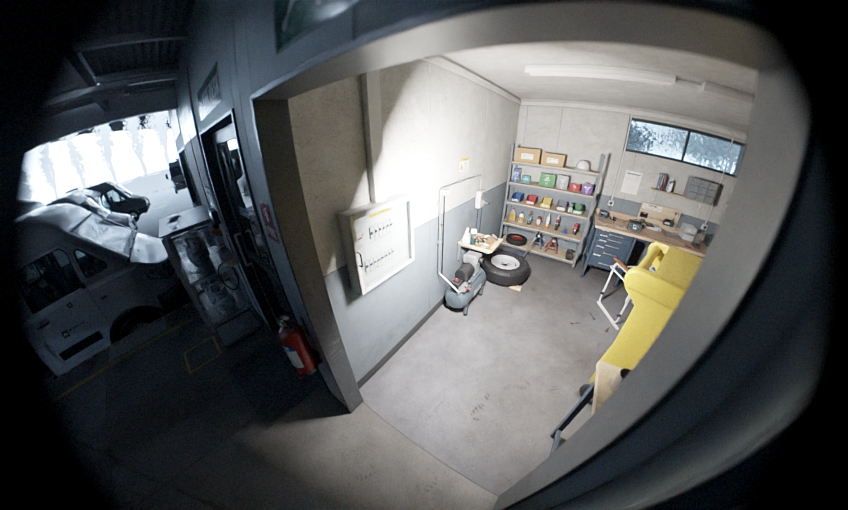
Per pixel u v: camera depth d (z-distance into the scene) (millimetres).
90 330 1564
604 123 2852
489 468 1307
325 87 965
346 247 1334
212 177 1555
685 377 243
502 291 3096
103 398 1183
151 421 1225
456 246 2765
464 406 1736
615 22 190
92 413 998
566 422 1308
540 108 3287
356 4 321
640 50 930
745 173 189
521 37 295
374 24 325
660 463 290
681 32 154
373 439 1494
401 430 1564
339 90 1029
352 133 1179
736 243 201
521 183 3602
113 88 885
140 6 540
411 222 1680
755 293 160
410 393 1845
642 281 1166
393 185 1572
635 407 339
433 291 2575
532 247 4007
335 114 1059
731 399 201
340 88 1029
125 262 1976
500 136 3040
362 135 1237
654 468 297
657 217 2845
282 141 797
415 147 1646
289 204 900
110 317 1811
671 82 1113
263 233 1095
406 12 288
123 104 1416
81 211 1839
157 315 2443
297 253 993
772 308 151
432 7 266
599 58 1230
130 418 1161
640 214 2980
